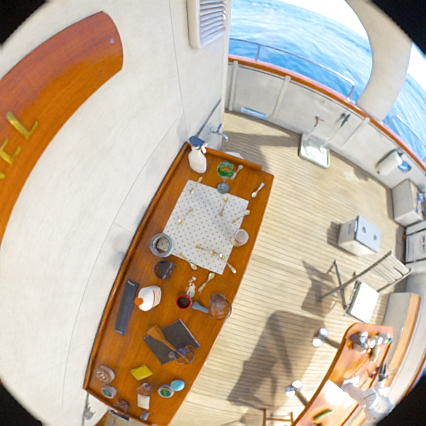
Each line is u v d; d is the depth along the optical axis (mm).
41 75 143
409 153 1257
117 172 538
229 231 868
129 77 376
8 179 171
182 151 983
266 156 2085
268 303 1551
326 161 2051
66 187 348
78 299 491
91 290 577
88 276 535
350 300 1101
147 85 467
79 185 392
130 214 734
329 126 1840
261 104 2066
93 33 176
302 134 2168
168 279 794
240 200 919
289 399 1121
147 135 615
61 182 327
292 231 1782
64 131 278
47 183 285
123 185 600
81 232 454
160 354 660
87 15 131
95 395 507
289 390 1166
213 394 1208
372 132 1484
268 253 1713
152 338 688
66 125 275
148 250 838
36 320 283
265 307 1539
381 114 1189
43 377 244
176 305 755
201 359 664
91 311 597
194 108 917
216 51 781
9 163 162
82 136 337
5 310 175
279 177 1990
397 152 1364
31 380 177
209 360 1362
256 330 1464
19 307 225
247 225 878
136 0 188
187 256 829
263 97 1945
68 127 283
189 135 1029
